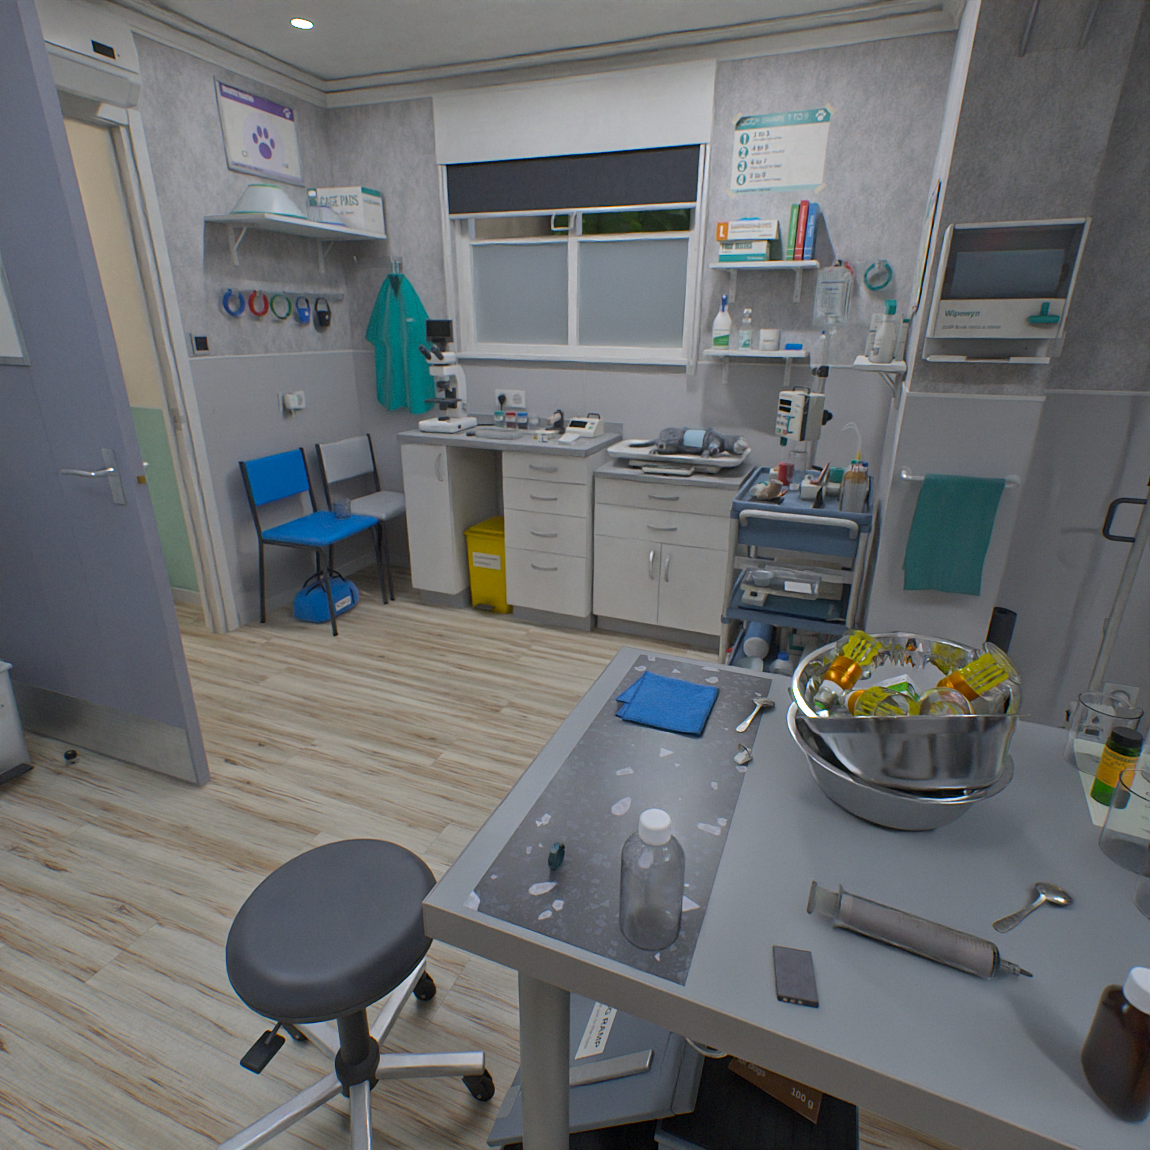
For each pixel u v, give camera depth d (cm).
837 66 259.5
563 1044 80.8
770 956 66.3
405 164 334.6
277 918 113.1
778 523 217.7
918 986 63.7
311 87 325.4
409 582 391.1
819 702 87.6
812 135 268.9
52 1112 132.7
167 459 332.9
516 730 251.8
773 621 226.0
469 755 237.3
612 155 294.9
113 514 192.6
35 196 165.2
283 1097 134.6
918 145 257.8
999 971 65.4
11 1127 130.5
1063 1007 62.2
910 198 263.7
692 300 300.0
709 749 97.6
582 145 296.1
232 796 216.7
